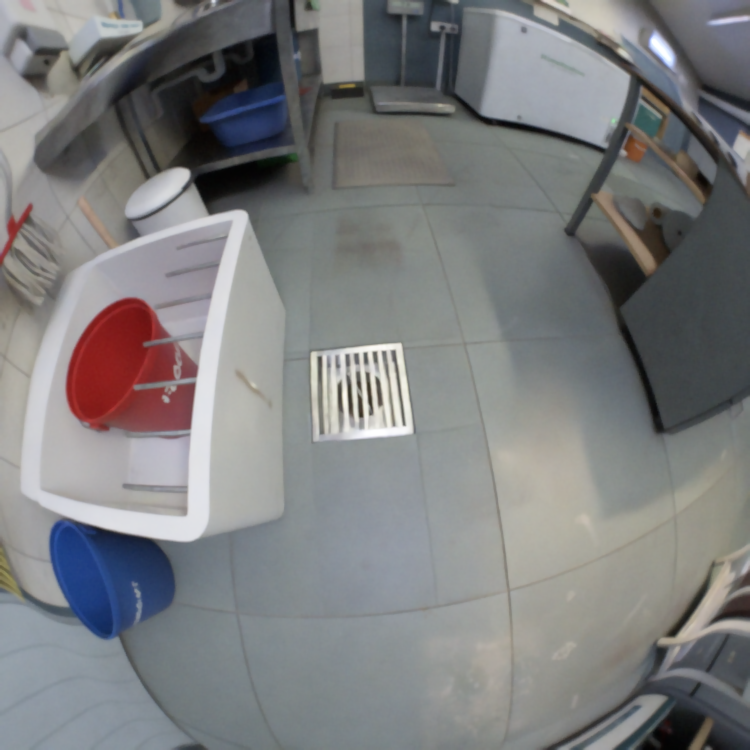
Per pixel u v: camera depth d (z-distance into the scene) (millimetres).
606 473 564
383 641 446
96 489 416
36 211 250
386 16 871
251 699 364
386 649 439
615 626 406
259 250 522
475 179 985
